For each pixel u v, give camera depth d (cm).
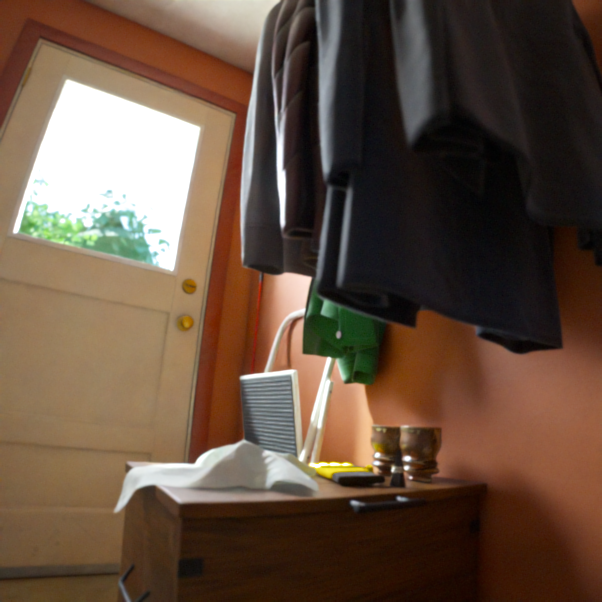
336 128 44.3
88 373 146.0
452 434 85.7
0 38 145.0
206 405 165.7
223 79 202.8
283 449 113.3
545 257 61.4
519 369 76.1
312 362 135.4
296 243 68.0
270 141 69.3
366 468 76.7
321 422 107.5
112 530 137.7
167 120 184.6
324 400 109.8
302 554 52.9
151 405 156.6
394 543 61.6
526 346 62.7
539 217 48.3
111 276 156.2
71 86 161.6
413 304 51.0
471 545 71.1
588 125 54.7
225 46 195.9
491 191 57.7
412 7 38.2
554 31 60.4
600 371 63.4
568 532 61.4
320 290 44.5
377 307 49.4
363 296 47.5
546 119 54.4
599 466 60.1
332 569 54.8
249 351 176.6
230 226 187.7
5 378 129.9
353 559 57.0
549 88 56.2
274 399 118.1
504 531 70.6
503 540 70.3
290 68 59.6
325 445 120.8
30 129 147.1
